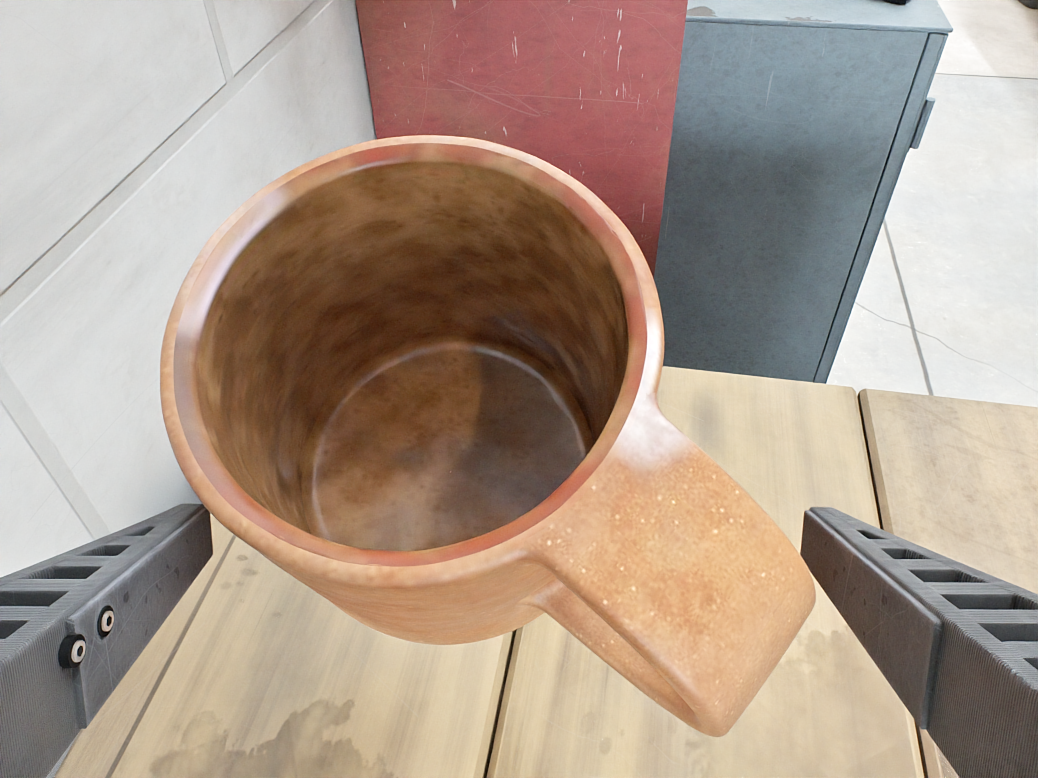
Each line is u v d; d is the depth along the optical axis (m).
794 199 0.851
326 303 0.173
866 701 0.311
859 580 0.115
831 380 1.669
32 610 0.093
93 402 0.328
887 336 1.767
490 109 0.581
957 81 2.725
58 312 0.303
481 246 0.166
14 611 0.093
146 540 0.117
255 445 0.160
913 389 1.645
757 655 0.116
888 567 0.109
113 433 0.343
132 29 0.326
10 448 0.287
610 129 0.575
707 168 0.844
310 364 0.186
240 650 0.331
